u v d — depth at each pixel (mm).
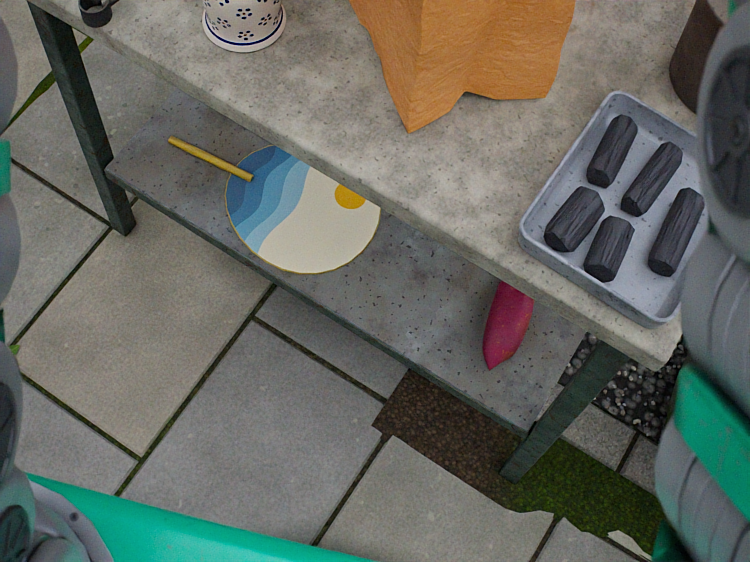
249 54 995
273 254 1391
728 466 327
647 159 972
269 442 1517
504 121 983
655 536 1492
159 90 1777
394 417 1546
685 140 963
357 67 998
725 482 329
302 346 1592
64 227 1645
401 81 926
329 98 979
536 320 1382
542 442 1297
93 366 1546
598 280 876
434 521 1482
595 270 896
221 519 1460
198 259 1639
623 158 947
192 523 618
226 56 992
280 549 614
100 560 598
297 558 611
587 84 1011
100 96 1763
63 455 1481
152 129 1470
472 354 1353
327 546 1454
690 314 362
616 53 1032
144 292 1606
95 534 604
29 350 1548
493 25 879
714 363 347
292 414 1539
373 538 1465
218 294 1615
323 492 1490
